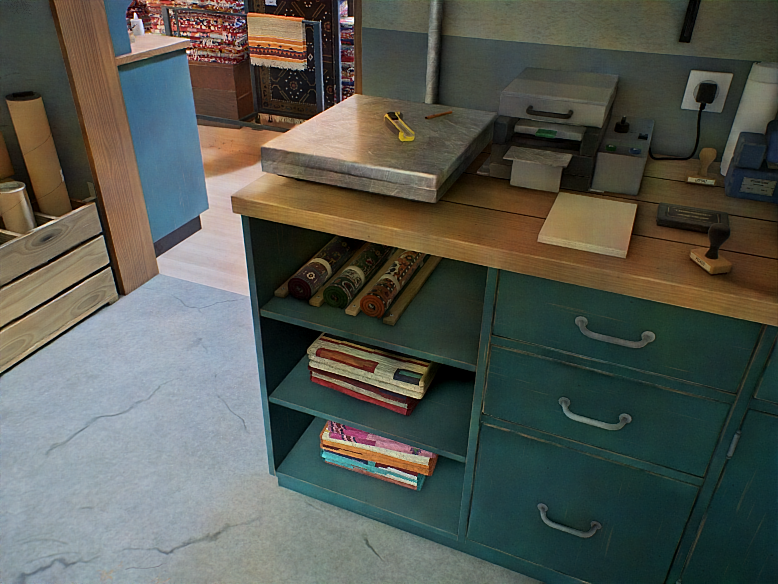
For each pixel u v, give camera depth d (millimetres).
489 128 1468
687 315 1038
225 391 2089
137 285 2618
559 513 1356
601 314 1096
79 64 2138
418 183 1186
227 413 2001
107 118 2292
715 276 1030
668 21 1405
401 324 1374
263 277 1401
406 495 1615
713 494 1188
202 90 4338
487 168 1413
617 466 1238
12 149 2406
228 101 4334
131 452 1856
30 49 2139
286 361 1596
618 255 1078
